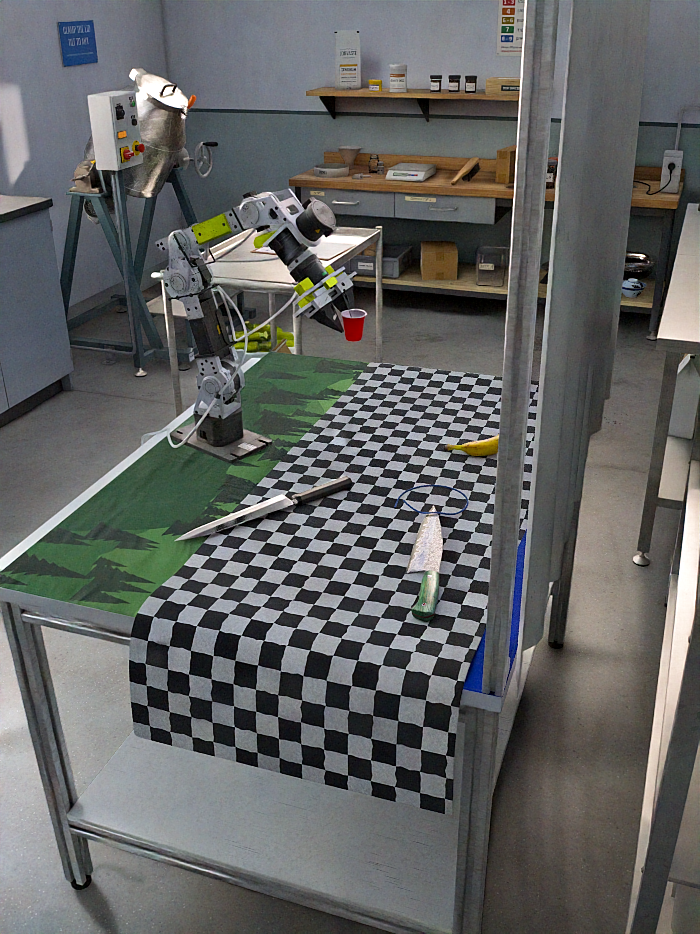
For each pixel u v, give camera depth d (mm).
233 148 5845
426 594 1499
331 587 1560
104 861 2012
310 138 5641
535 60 943
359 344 4934
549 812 2116
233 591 1550
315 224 1721
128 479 1923
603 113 1307
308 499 1807
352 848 1752
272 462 1983
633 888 1791
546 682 2516
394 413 2194
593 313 1492
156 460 2000
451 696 1329
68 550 1681
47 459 3772
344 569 1608
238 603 1513
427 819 1811
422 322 5244
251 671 1425
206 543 1690
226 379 1960
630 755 2269
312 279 1777
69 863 1921
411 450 2017
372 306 5522
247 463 1980
